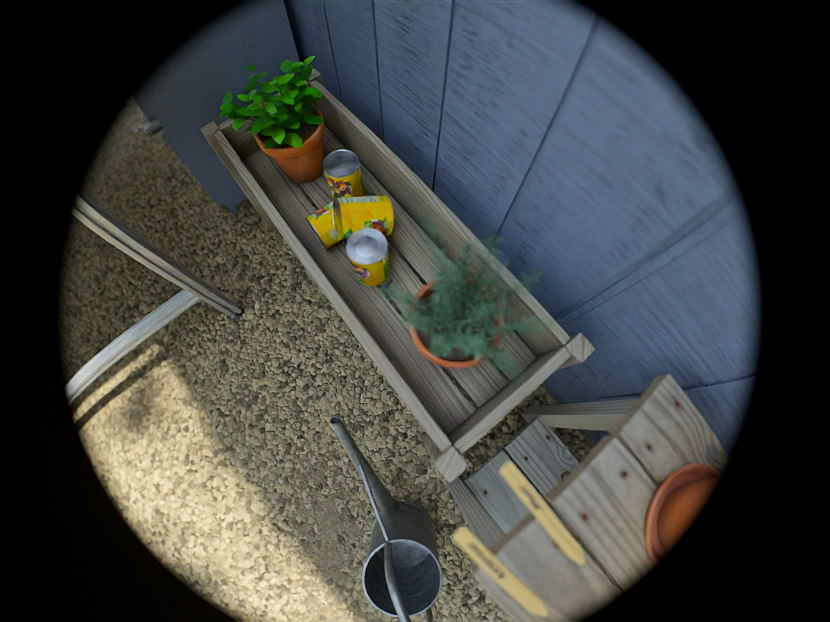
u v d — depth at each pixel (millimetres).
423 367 588
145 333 719
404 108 607
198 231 1040
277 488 790
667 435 352
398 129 679
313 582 717
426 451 831
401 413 858
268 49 693
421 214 648
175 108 657
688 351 386
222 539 743
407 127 644
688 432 352
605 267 437
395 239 674
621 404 458
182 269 670
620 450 348
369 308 624
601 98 293
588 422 537
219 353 904
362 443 835
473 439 451
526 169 451
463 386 577
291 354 908
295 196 709
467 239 556
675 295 360
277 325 934
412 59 490
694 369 392
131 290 967
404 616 417
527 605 292
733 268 272
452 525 767
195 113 704
